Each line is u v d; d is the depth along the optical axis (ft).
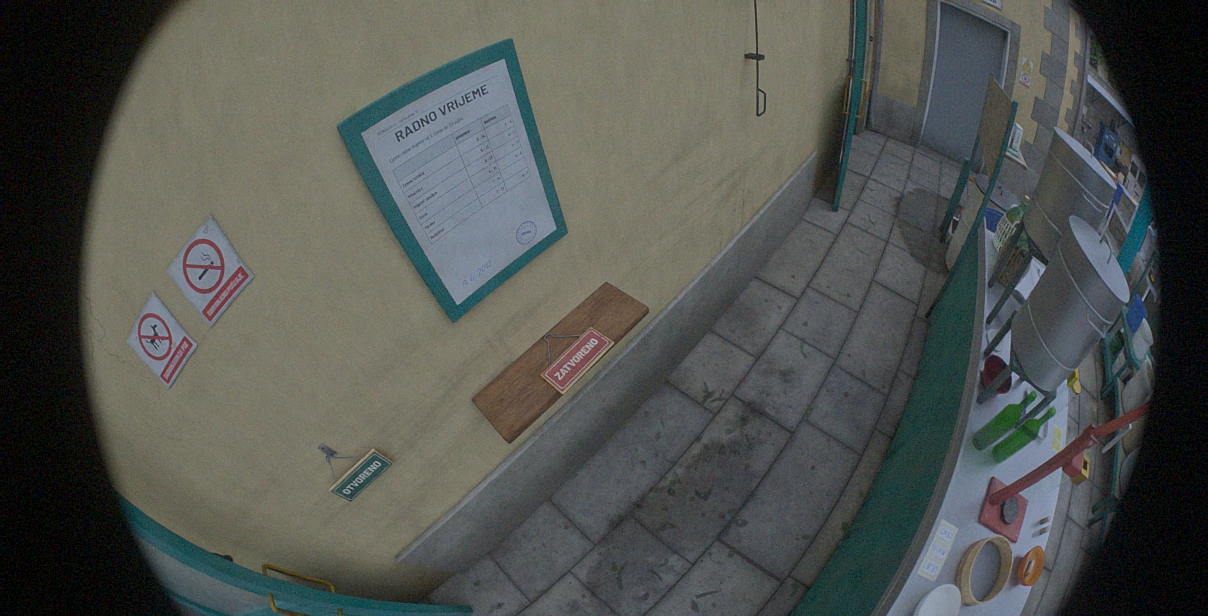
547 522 5.321
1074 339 1.250
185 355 1.118
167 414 0.970
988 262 3.724
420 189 2.166
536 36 2.272
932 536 1.825
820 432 5.563
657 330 5.615
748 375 6.586
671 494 5.396
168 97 0.523
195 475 1.182
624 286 4.622
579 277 3.928
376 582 3.331
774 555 4.389
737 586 4.185
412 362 2.790
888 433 5.183
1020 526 1.442
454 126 2.132
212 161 1.005
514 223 2.892
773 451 5.546
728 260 6.503
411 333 2.679
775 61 4.922
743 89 4.604
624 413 6.144
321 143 1.570
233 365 1.496
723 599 4.086
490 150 2.425
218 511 1.369
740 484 5.295
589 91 2.889
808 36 5.445
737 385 6.495
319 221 1.772
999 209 4.918
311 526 2.333
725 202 5.655
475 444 3.828
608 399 5.467
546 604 4.350
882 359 6.160
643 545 4.894
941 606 1.405
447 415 3.333
